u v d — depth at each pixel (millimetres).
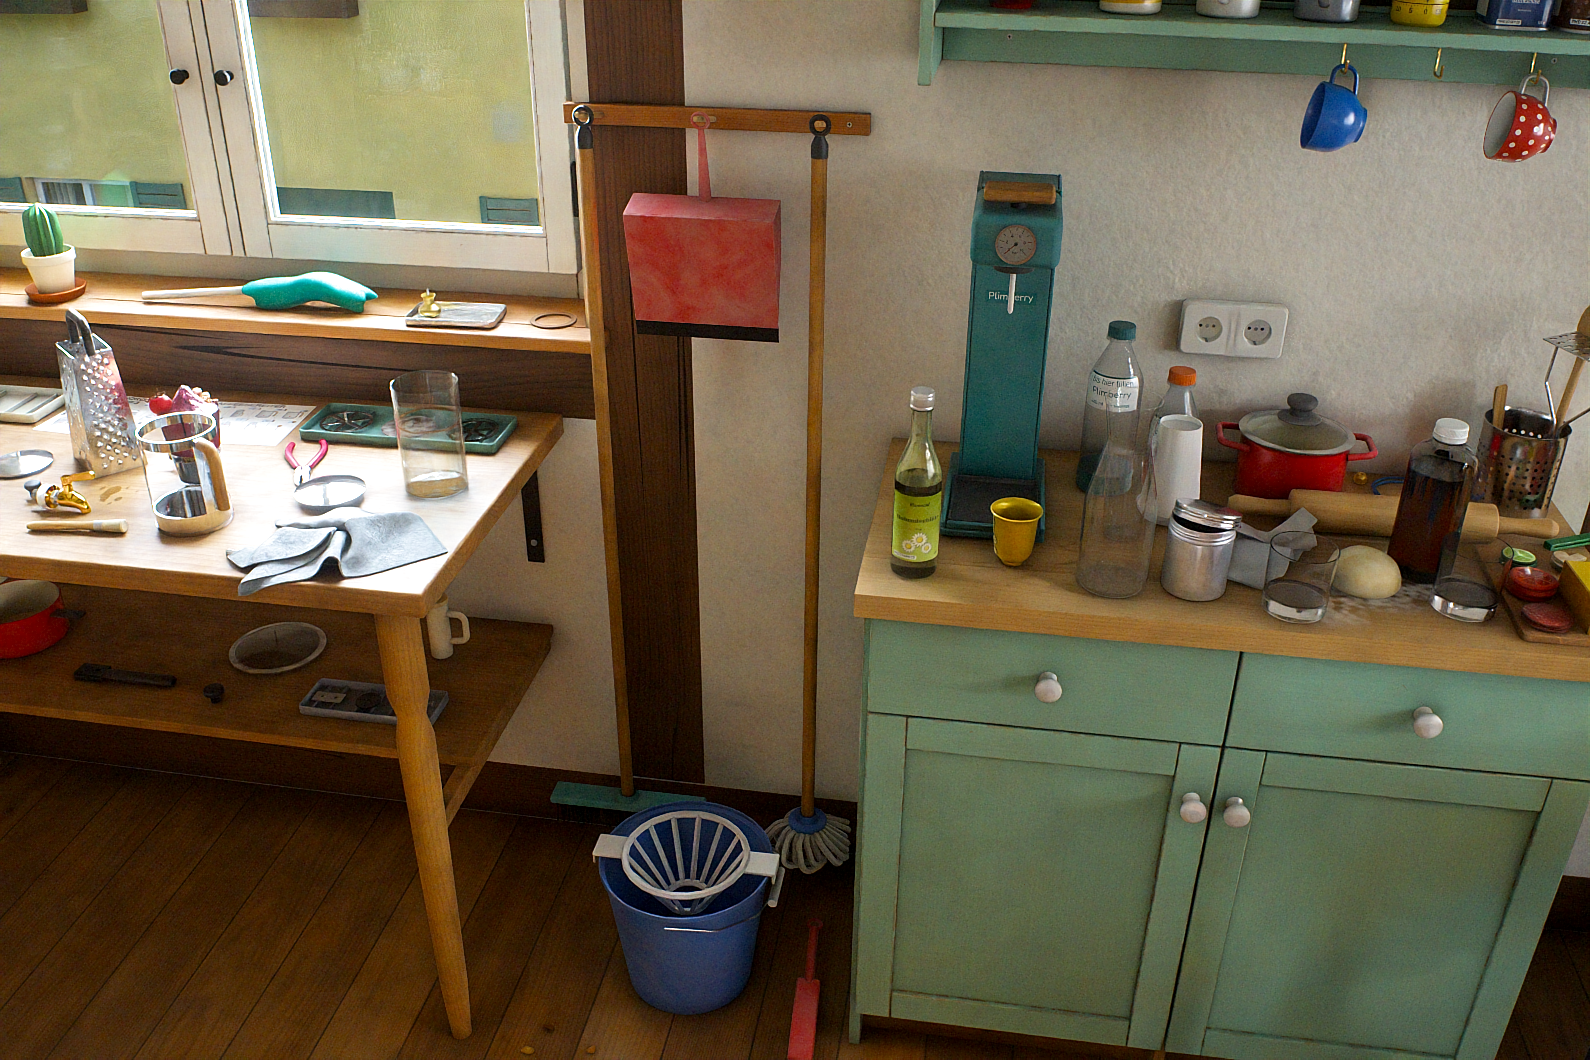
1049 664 1815
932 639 1826
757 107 2009
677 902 2202
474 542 1944
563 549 2421
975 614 1769
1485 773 1787
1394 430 2079
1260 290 2014
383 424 2242
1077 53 1886
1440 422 1736
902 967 2121
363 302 2266
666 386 2240
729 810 2367
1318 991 2013
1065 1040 2211
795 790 2589
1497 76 1811
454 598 2509
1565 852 1823
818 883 2567
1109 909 2002
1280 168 1930
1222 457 2145
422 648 1892
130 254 2439
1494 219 1913
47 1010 2271
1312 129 1774
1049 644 1801
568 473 2348
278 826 2693
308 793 2784
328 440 2185
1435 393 2042
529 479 2360
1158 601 1771
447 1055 2205
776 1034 2251
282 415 2279
